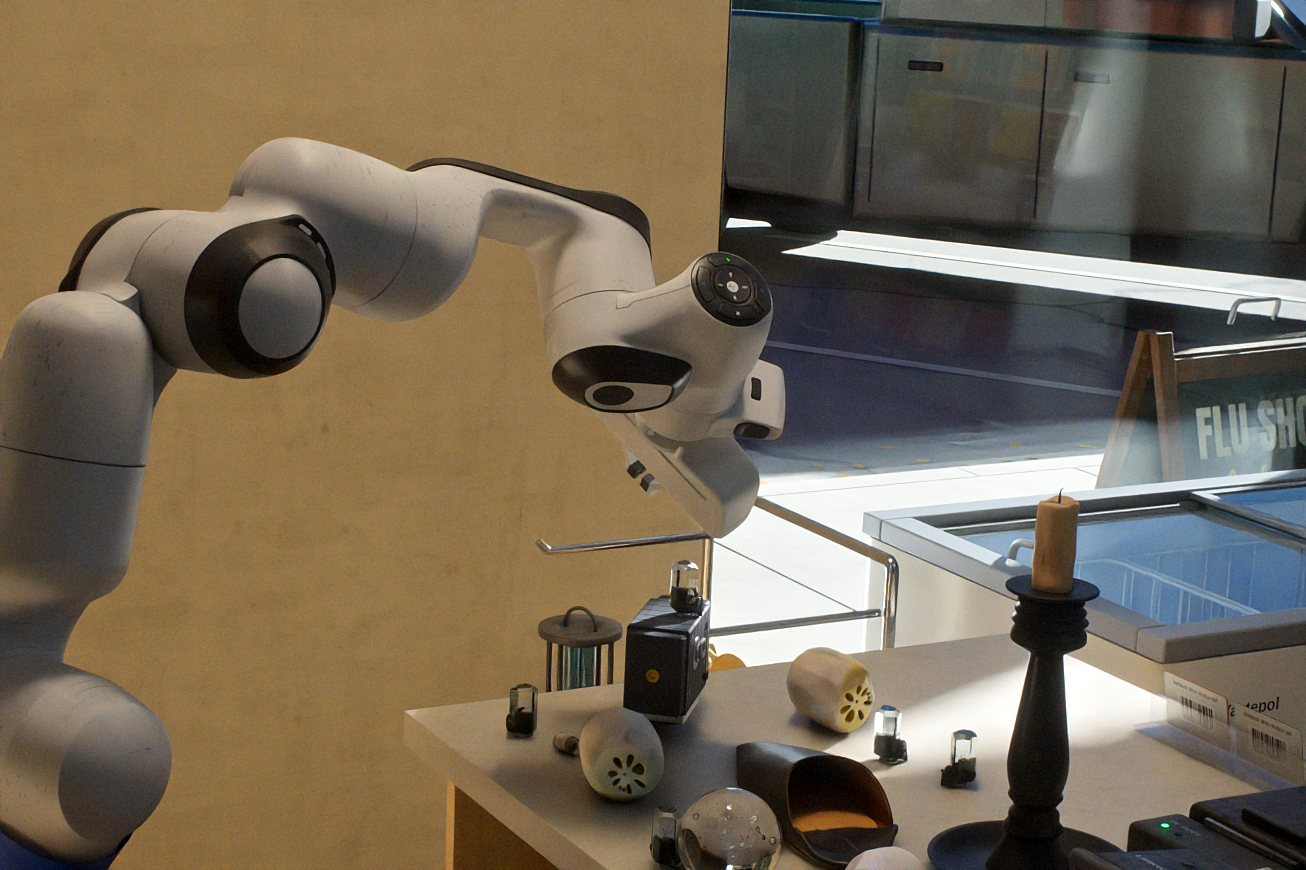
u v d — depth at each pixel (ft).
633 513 10.544
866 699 7.353
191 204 9.314
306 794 10.097
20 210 9.012
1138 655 9.287
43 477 5.238
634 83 10.092
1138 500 11.451
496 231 6.363
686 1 10.122
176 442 9.495
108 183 9.145
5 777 5.188
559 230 6.450
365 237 5.675
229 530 9.680
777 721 7.463
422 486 10.038
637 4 10.019
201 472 9.571
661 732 7.323
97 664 9.542
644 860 6.345
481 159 9.842
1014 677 7.983
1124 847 6.565
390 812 10.302
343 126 9.534
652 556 10.637
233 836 9.981
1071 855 4.713
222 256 5.291
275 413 9.663
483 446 10.131
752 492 6.905
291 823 10.093
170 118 9.202
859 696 7.320
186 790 9.838
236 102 9.310
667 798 6.789
